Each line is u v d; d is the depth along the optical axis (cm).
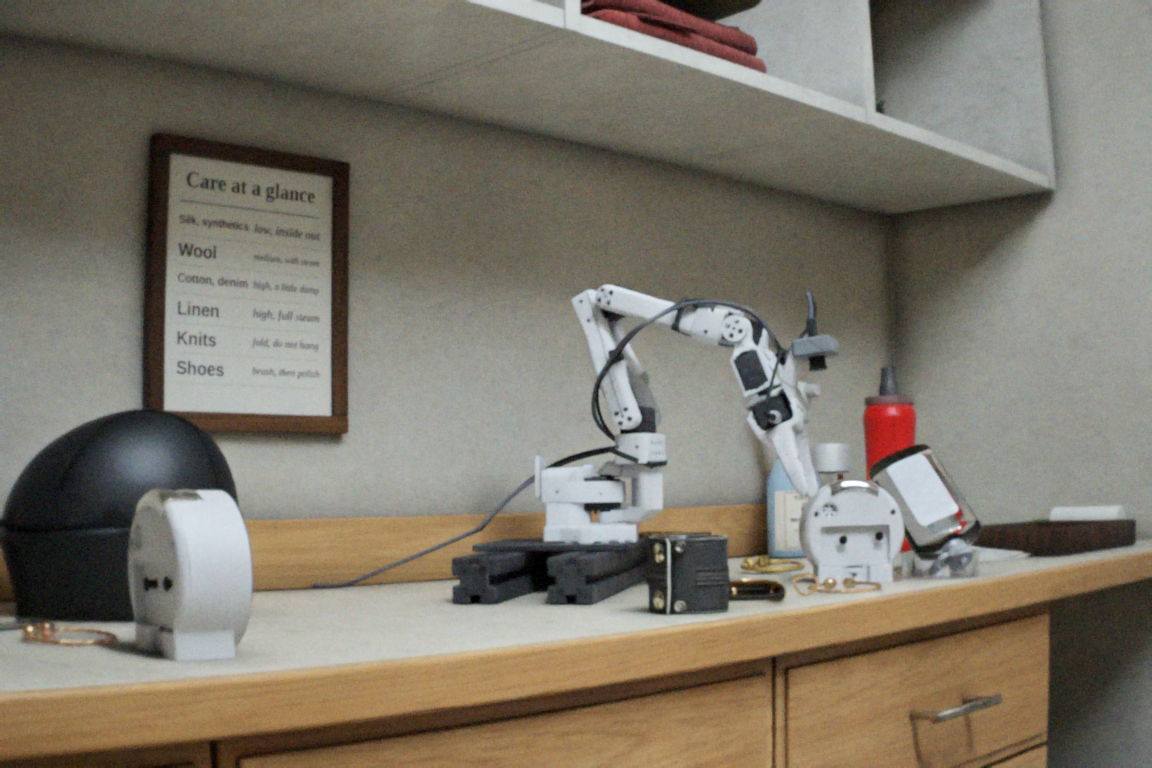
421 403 152.7
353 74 139.7
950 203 211.8
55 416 121.1
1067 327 200.5
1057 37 202.1
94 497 99.6
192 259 132.0
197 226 132.6
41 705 63.8
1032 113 201.5
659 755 98.3
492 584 120.5
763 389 127.8
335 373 142.9
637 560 146.6
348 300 146.4
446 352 155.7
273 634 94.3
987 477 209.2
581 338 171.2
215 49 128.6
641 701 97.3
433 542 148.9
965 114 209.8
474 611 112.9
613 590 127.3
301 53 131.7
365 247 148.4
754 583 118.6
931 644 125.8
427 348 153.8
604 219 175.4
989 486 208.8
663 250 183.1
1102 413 195.9
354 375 146.4
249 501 136.1
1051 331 202.4
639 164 180.7
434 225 155.5
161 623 82.2
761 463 195.3
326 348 143.1
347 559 140.6
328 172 143.5
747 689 105.9
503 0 121.9
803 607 110.9
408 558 136.4
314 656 82.3
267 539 133.9
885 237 222.5
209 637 79.9
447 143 157.5
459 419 156.5
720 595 108.2
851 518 135.2
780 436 126.5
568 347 169.5
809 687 111.7
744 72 146.6
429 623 103.1
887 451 184.5
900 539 135.1
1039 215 204.2
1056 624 195.8
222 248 134.6
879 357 218.9
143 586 84.6
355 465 145.8
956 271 214.3
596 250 174.0
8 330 118.1
